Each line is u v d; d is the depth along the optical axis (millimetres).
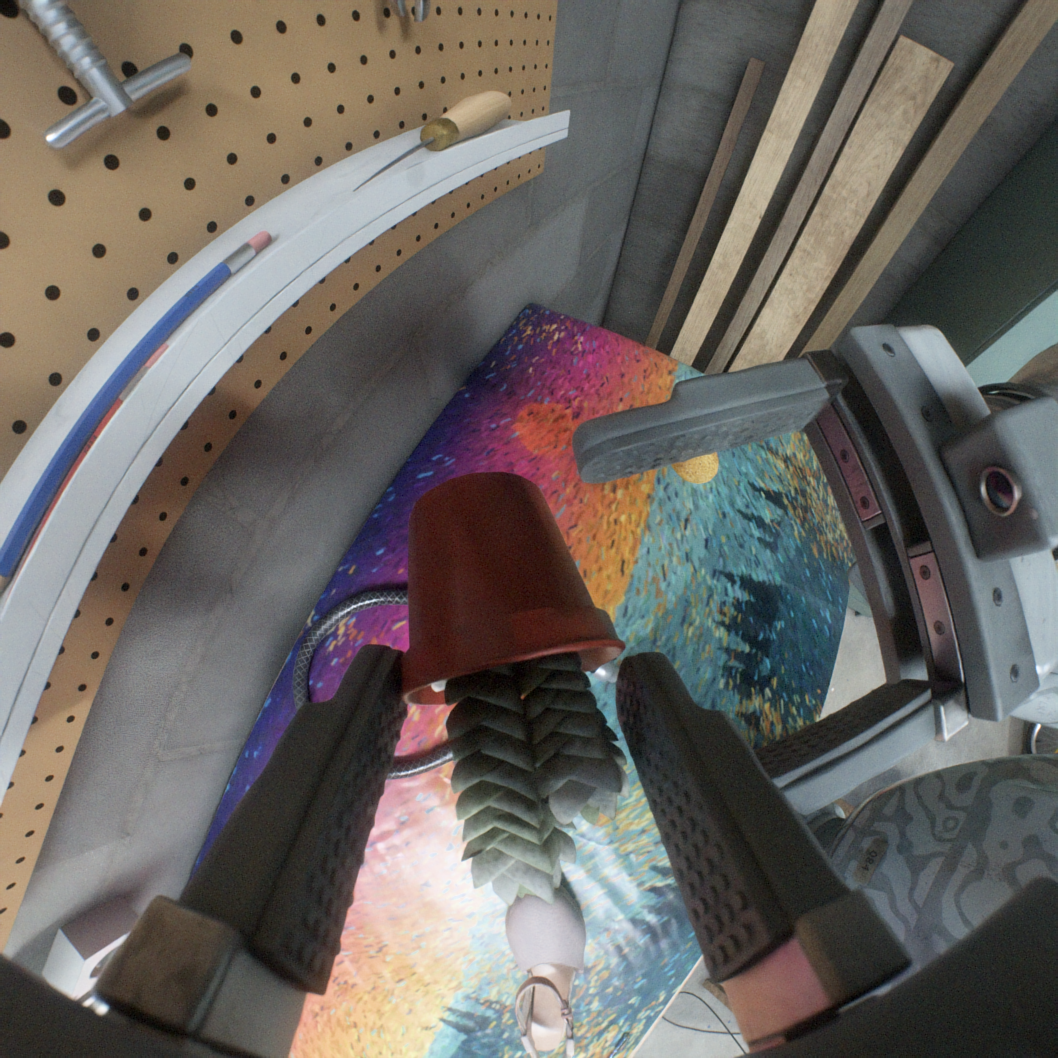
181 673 231
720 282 789
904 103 273
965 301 392
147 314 97
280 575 337
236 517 253
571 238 613
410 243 254
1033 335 265
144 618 184
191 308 92
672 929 285
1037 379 65
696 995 678
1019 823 130
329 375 288
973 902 117
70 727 112
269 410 243
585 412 527
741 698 398
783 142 443
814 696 397
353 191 123
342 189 128
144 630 185
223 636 277
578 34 232
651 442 88
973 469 51
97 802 142
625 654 415
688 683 404
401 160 133
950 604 60
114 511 70
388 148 154
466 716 78
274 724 358
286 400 255
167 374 73
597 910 299
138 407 68
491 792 69
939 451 61
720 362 962
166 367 71
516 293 542
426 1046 201
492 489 93
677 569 452
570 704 76
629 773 366
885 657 88
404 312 335
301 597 388
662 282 1045
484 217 353
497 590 76
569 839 72
